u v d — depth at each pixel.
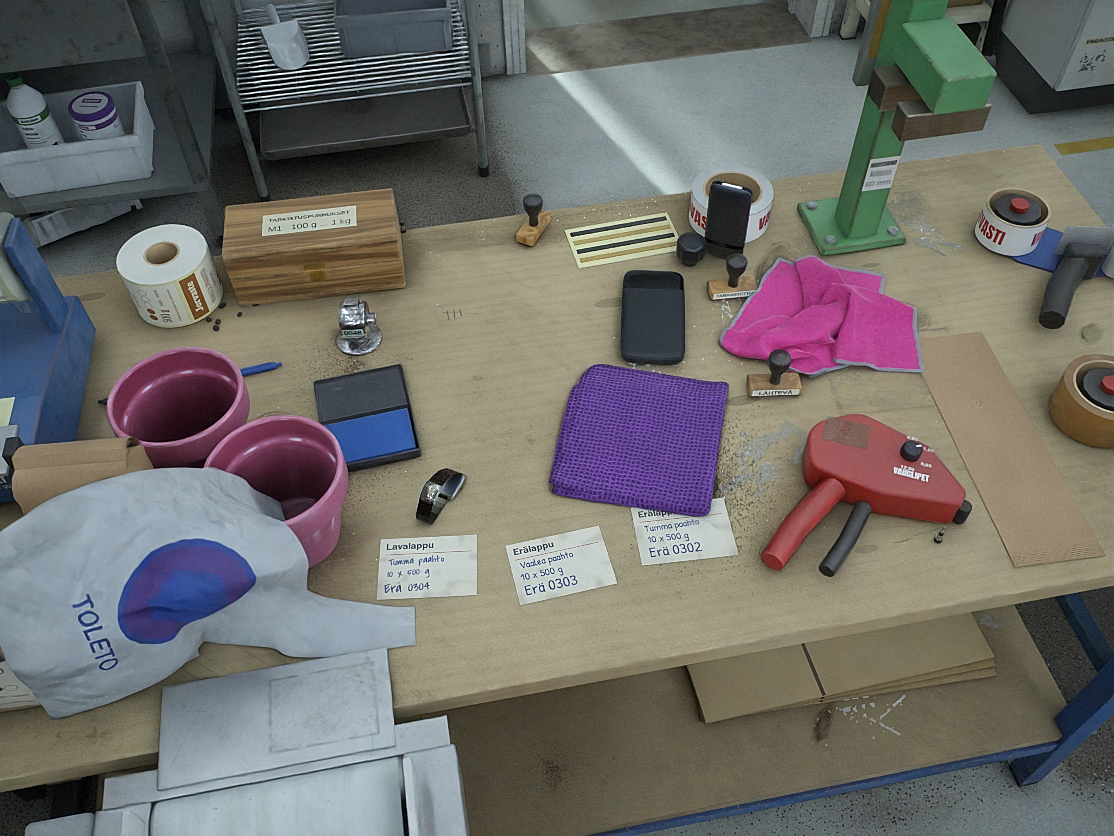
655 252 1.372
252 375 1.247
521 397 1.217
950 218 1.407
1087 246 1.293
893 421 1.184
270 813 0.900
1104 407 1.130
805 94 3.068
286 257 1.268
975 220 1.403
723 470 1.144
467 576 1.063
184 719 0.959
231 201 2.798
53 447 0.920
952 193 1.440
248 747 0.941
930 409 1.194
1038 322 1.279
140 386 1.105
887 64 1.176
